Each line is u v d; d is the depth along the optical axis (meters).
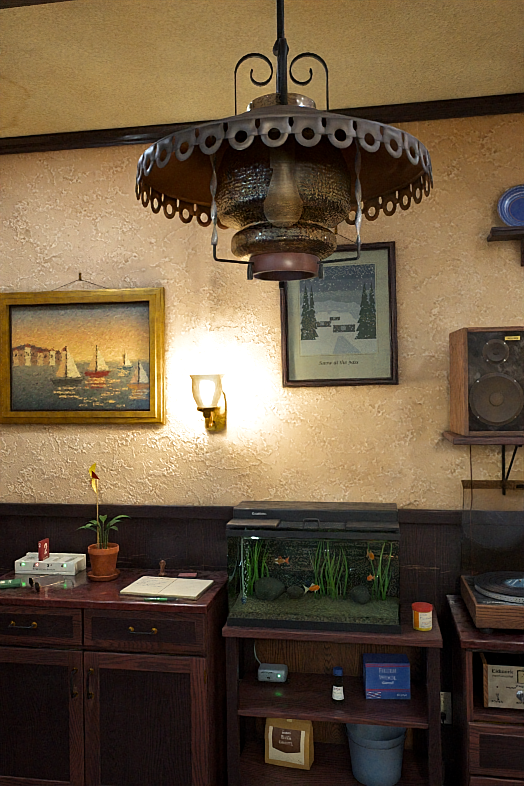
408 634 2.287
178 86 2.419
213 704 2.425
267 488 2.734
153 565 2.814
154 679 2.369
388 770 2.360
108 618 2.386
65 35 2.063
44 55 2.184
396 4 1.923
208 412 2.617
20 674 2.458
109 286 2.843
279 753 2.505
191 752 2.348
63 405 2.870
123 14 1.953
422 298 2.620
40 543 2.757
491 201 2.573
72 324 2.859
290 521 2.467
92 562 2.634
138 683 2.379
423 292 2.620
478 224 2.582
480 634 2.171
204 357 2.774
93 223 2.853
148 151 0.897
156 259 2.806
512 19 2.013
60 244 2.880
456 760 2.503
